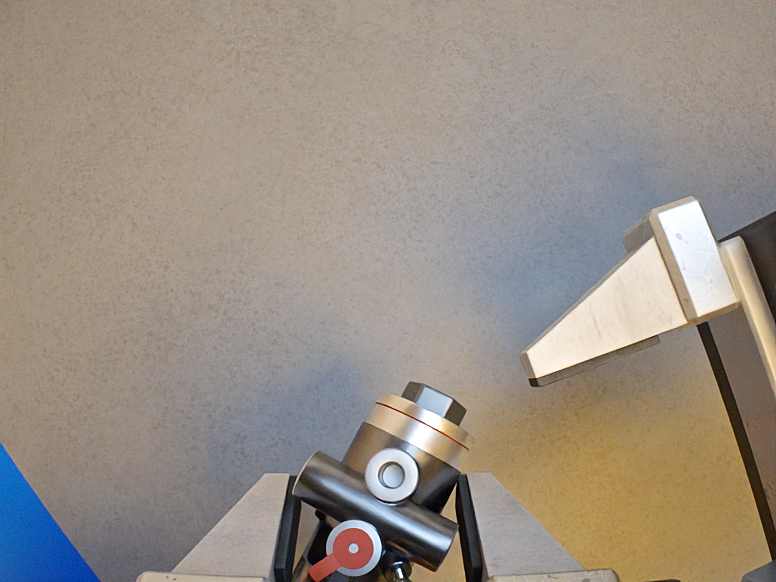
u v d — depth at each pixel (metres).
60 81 0.295
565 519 0.276
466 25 0.318
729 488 0.285
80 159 0.288
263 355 0.279
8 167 0.285
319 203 0.294
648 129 0.316
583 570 0.101
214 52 0.304
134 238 0.284
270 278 0.285
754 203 0.314
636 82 0.321
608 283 0.115
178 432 0.270
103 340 0.274
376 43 0.312
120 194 0.287
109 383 0.271
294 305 0.284
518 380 0.286
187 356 0.276
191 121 0.296
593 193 0.306
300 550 0.265
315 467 0.114
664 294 0.113
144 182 0.289
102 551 0.257
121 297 0.278
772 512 0.120
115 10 0.304
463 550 0.120
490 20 0.320
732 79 0.328
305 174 0.296
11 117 0.289
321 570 0.107
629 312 0.114
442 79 0.311
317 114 0.302
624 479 0.282
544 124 0.311
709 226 0.112
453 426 0.124
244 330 0.280
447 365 0.285
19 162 0.286
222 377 0.276
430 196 0.299
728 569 0.278
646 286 0.114
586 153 0.310
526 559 0.106
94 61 0.298
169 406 0.271
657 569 0.275
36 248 0.279
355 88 0.306
